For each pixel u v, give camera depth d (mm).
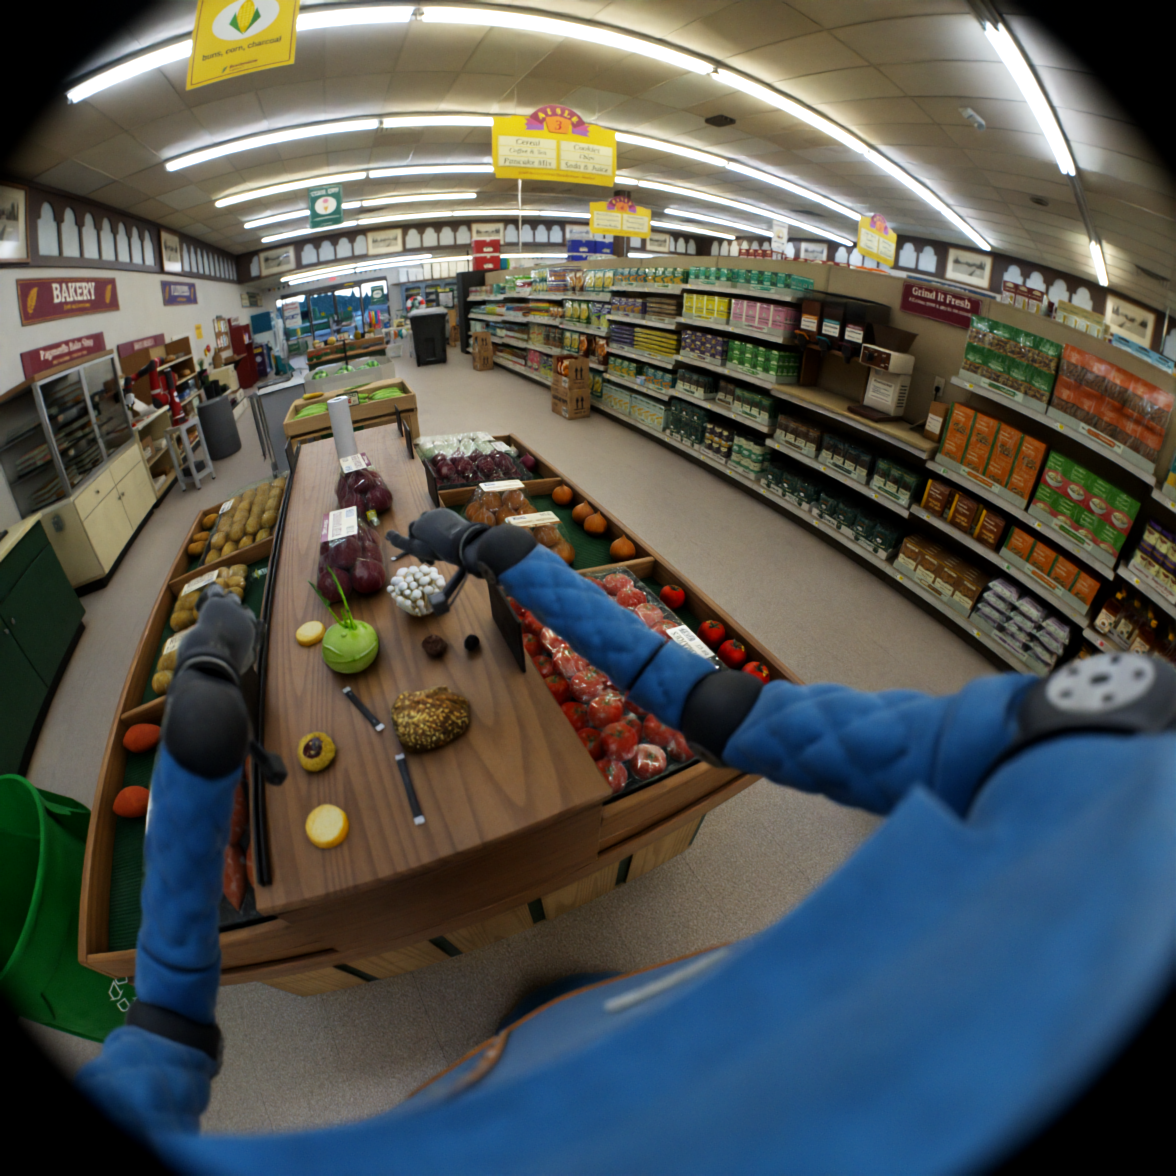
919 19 845
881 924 96
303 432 2713
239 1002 765
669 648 440
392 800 523
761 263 3046
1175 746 57
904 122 2290
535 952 1067
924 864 110
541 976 1008
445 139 4180
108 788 576
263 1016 755
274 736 582
